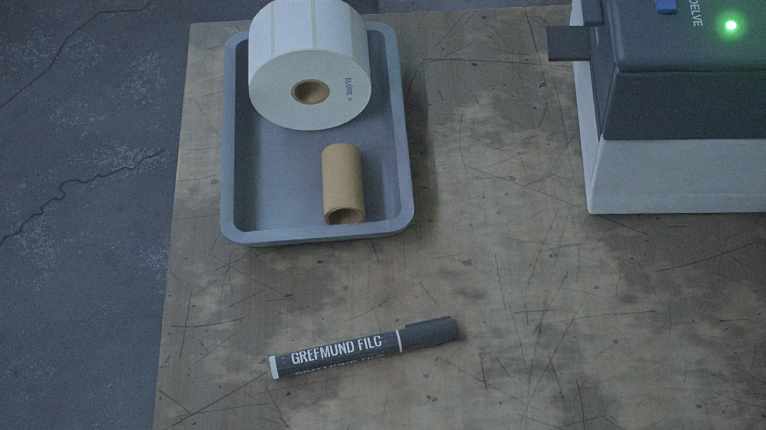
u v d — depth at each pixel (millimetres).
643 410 705
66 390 1654
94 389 1653
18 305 1743
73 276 1772
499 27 908
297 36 773
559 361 728
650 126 697
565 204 802
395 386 721
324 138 842
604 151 722
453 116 853
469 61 887
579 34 775
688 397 710
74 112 1976
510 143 836
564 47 769
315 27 778
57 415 1630
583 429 699
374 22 874
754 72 650
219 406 716
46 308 1738
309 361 717
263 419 710
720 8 664
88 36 2086
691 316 745
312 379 725
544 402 711
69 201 1860
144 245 1803
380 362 731
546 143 835
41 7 2136
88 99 1993
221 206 773
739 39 649
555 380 720
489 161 827
